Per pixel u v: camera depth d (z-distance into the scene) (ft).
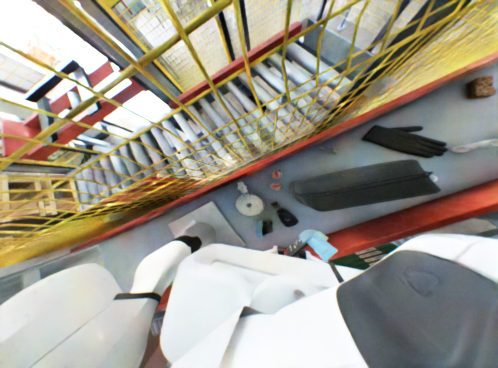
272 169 1.566
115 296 0.628
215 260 0.327
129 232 1.971
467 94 1.211
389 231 1.011
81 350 0.461
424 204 1.150
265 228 1.305
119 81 0.307
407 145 1.233
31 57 0.219
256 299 0.204
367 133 1.363
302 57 2.409
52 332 0.465
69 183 3.427
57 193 3.752
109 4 2.754
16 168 2.968
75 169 3.638
